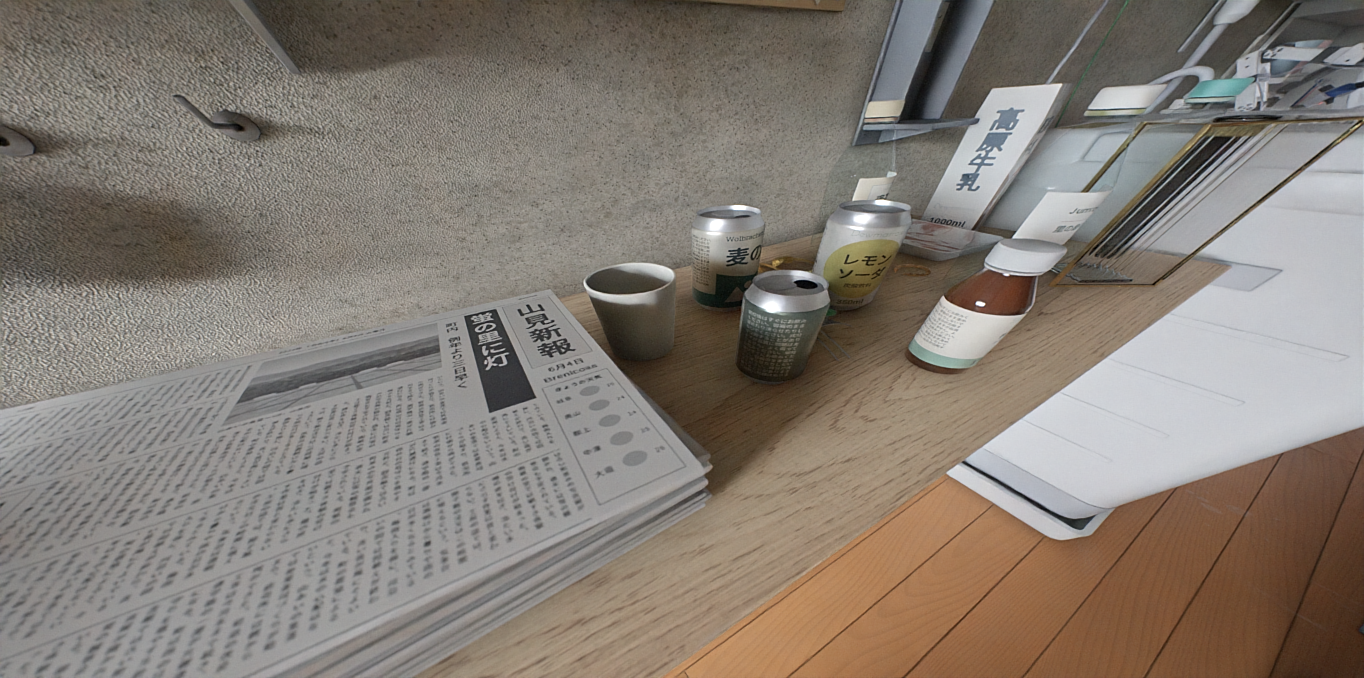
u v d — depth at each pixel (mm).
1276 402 477
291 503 116
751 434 229
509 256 362
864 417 236
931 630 671
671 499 149
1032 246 198
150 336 271
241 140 226
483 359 183
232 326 291
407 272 327
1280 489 861
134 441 145
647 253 443
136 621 90
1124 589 708
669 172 384
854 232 290
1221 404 517
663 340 290
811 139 445
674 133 358
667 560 167
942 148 585
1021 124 419
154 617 90
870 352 296
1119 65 674
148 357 279
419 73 245
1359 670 595
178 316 271
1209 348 501
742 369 265
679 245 458
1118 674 607
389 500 115
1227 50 864
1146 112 723
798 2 324
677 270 473
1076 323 316
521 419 144
